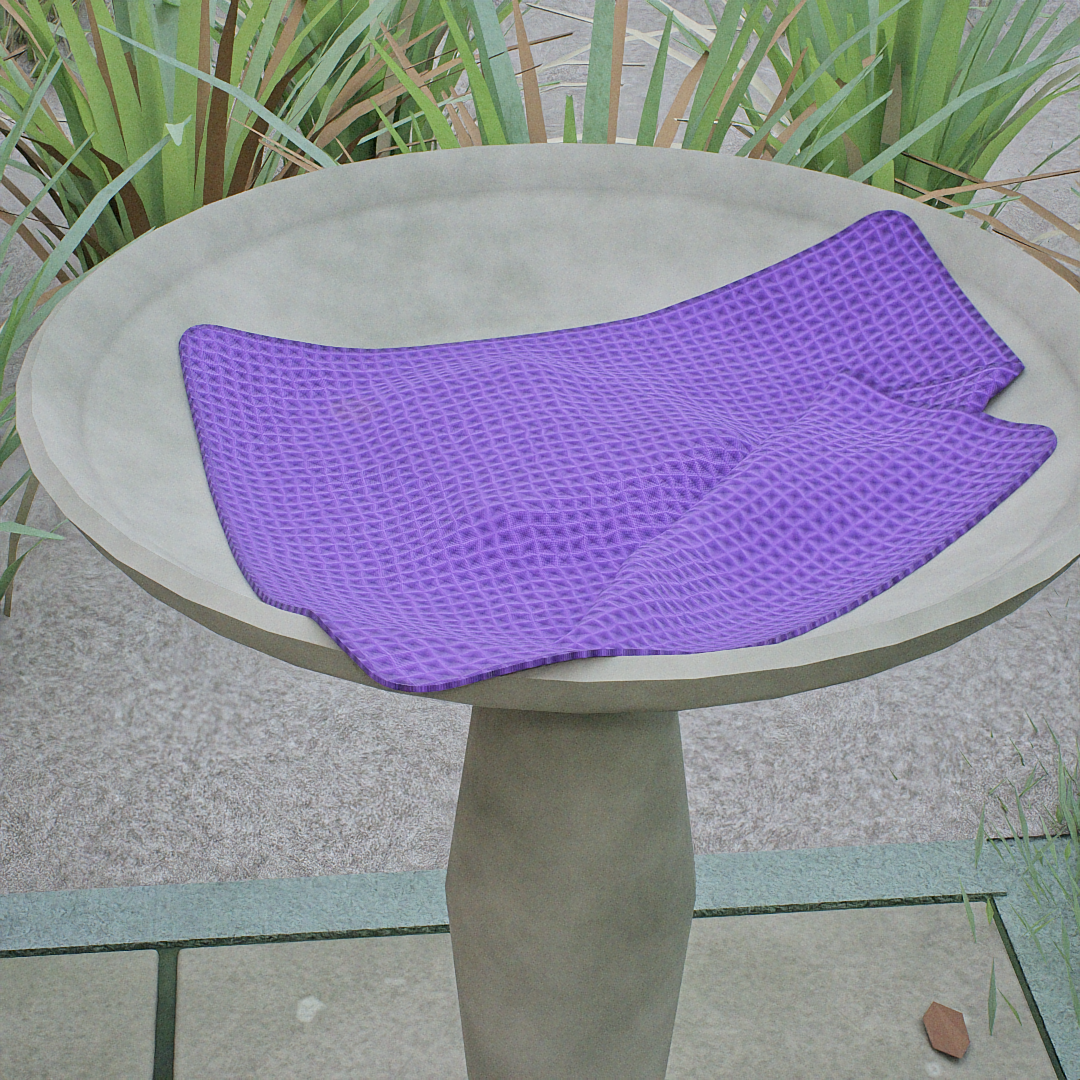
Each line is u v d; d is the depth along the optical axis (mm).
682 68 2972
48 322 1058
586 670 837
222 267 1152
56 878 1706
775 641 902
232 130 2245
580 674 836
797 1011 1605
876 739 1805
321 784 1759
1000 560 938
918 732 1813
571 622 958
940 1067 1562
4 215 2276
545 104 2858
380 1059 1562
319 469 1060
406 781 1766
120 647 1871
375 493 1043
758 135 1870
